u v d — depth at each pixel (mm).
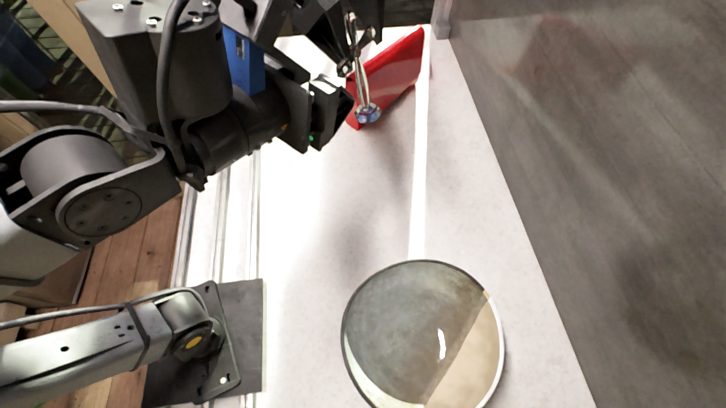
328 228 655
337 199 686
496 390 519
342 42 379
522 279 603
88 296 1352
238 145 263
